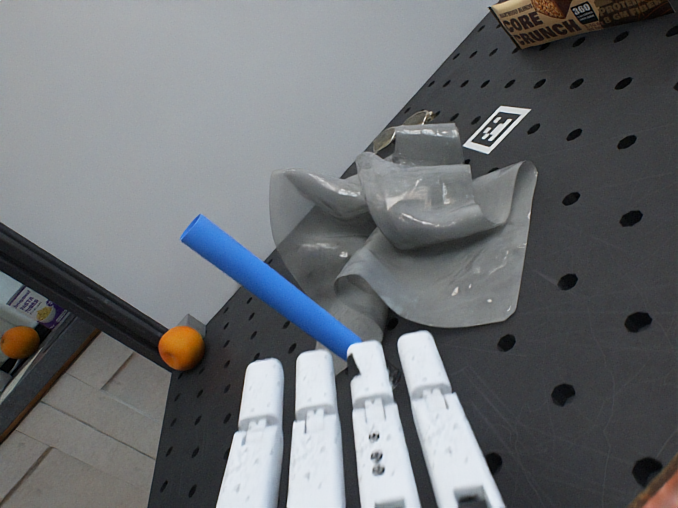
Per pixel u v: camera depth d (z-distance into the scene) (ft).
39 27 1.990
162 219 2.336
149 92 2.150
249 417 0.542
